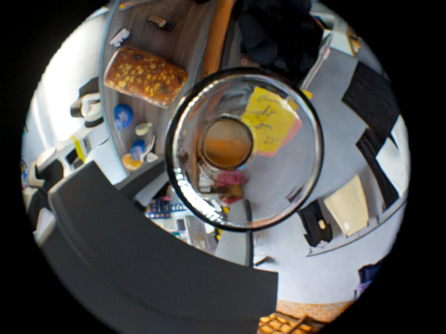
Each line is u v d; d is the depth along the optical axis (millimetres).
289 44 101
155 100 250
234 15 99
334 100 573
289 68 160
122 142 411
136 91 203
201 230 3745
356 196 402
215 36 149
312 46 87
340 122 581
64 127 407
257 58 148
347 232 397
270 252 1437
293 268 923
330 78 503
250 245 51
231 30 128
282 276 1036
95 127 292
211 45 181
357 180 410
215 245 3479
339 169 653
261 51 123
